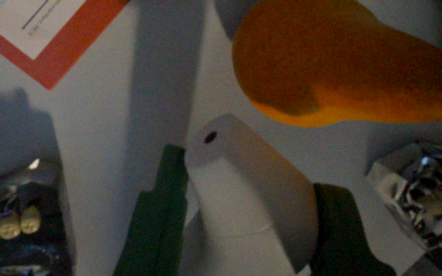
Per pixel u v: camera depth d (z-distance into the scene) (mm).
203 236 118
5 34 160
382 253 220
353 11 122
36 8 161
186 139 187
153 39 176
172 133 185
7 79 168
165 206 99
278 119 144
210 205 104
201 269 120
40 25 162
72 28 165
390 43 93
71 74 172
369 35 100
